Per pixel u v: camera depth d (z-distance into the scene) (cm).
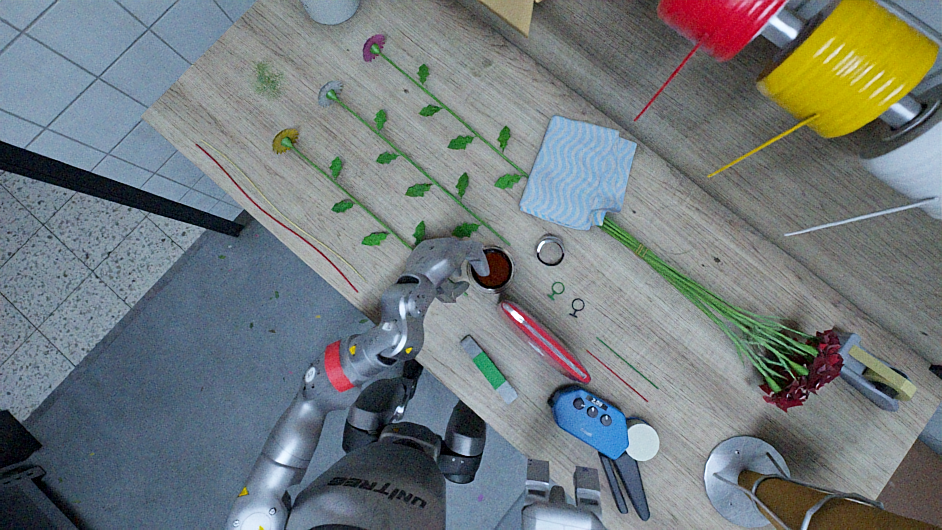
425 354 76.5
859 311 77.0
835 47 31.0
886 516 47.0
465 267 78.7
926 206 34.4
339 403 59.2
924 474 96.0
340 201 80.7
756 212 74.7
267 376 163.6
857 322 76.8
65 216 173.2
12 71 77.6
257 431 160.8
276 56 85.0
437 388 162.5
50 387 163.7
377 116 80.6
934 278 59.4
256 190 81.1
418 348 55.9
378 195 80.8
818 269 75.7
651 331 76.8
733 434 74.2
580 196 79.6
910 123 33.0
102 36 85.4
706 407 74.9
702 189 80.5
